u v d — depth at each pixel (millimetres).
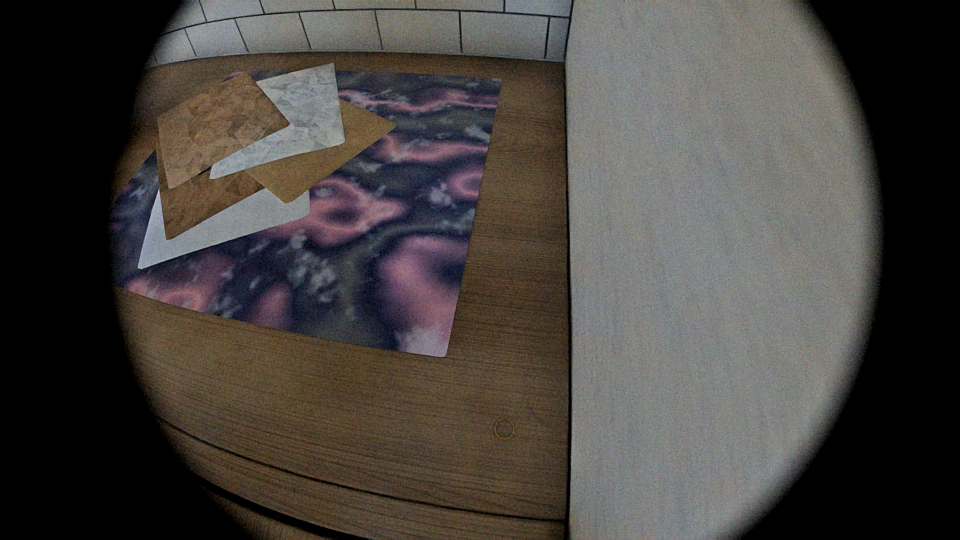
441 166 410
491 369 266
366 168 406
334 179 394
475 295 306
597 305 214
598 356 198
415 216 361
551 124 468
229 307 291
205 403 238
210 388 246
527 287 312
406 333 282
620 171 193
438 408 248
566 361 271
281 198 371
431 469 223
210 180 390
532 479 220
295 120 463
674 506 90
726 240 86
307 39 597
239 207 364
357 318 289
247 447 222
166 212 356
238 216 356
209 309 288
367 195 379
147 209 363
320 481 214
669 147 129
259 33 588
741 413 70
